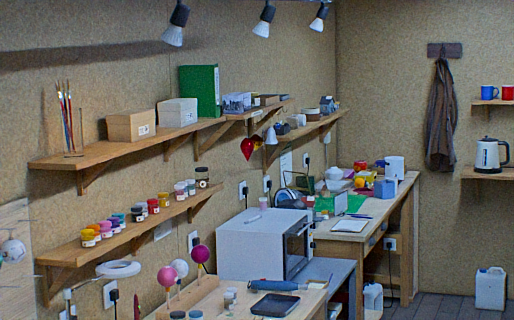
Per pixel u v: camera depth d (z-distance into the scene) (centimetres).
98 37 275.5
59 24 253.7
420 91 555.8
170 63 327.6
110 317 289.6
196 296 326.7
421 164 564.4
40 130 246.2
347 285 587.1
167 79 325.5
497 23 530.8
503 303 539.4
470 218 559.4
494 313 537.4
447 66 536.0
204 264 366.9
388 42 557.3
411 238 552.9
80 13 264.6
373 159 575.6
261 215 383.7
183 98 322.2
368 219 437.3
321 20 294.4
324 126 550.1
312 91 520.1
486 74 538.8
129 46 295.7
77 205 266.9
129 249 301.0
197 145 350.1
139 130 277.3
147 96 310.1
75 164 234.8
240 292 339.1
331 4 556.3
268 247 358.2
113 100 286.3
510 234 551.9
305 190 457.7
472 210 557.9
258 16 421.7
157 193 306.4
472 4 534.0
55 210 255.2
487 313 537.7
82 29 266.0
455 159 545.5
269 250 358.2
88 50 269.9
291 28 474.7
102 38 277.9
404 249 546.1
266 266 360.1
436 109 538.8
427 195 566.8
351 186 517.7
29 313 241.9
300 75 494.5
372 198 486.6
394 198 485.0
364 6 558.6
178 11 181.8
